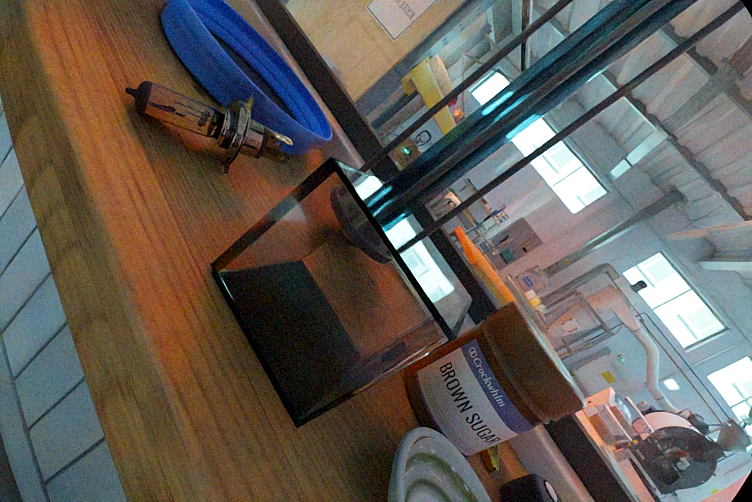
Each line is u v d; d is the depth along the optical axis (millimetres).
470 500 181
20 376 733
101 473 604
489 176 7188
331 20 2000
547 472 319
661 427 4580
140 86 173
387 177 435
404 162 3927
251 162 254
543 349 193
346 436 159
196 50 247
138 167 156
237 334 144
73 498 639
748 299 5477
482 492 182
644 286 5650
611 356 5944
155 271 130
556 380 188
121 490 580
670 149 4950
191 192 177
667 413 4886
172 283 133
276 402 139
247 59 385
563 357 5834
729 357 5544
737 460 5398
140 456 110
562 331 6047
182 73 250
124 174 147
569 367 6467
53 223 136
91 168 135
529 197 6865
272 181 263
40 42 153
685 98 4074
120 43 207
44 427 687
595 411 4371
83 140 140
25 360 726
